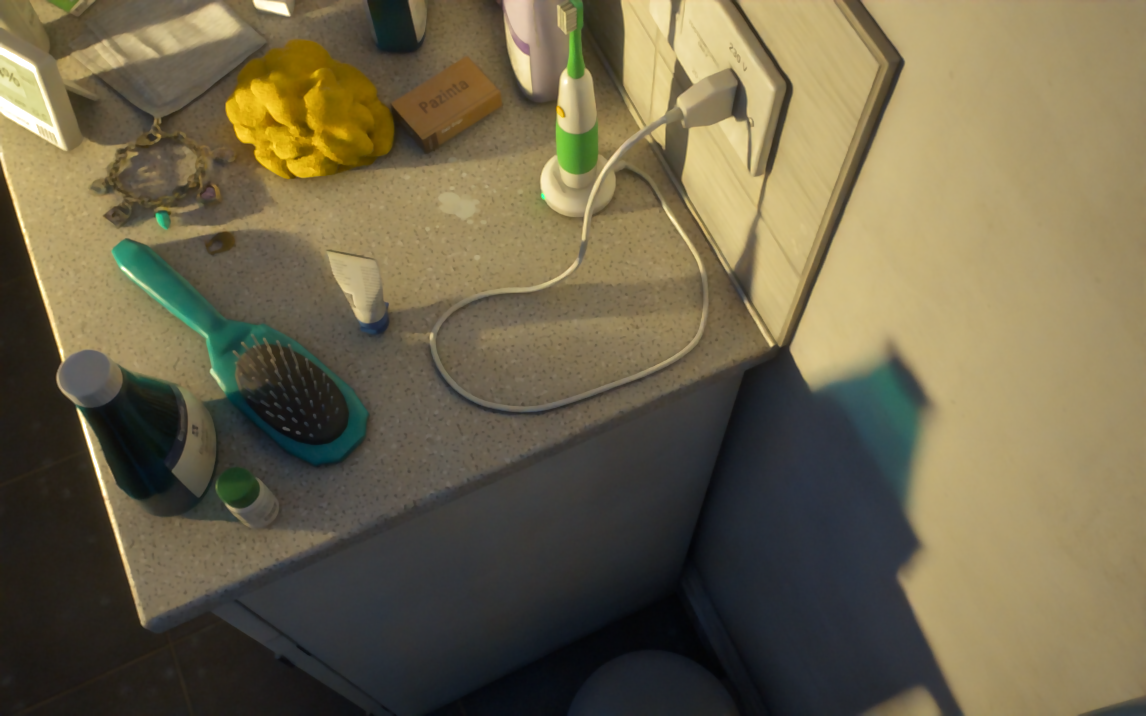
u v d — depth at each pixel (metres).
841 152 0.574
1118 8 0.372
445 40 0.898
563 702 1.500
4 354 1.721
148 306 0.798
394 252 0.816
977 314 0.531
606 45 0.872
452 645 1.205
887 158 0.550
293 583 0.795
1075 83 0.405
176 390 0.706
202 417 0.725
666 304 0.797
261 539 0.726
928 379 0.605
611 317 0.792
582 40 0.897
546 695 1.503
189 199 0.836
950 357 0.572
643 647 1.529
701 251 0.815
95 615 1.553
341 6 0.912
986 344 0.534
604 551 1.148
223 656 1.529
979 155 0.477
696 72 0.686
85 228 0.825
